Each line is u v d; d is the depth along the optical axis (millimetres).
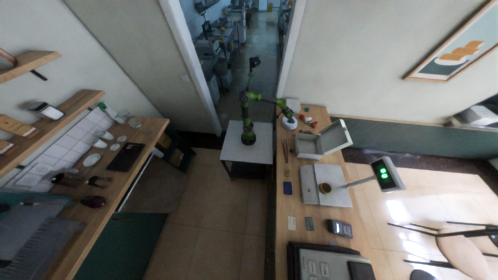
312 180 879
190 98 1582
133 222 1053
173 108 1782
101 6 874
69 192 889
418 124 1492
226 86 2937
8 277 588
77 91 994
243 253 1395
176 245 1427
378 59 977
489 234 989
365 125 1627
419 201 1700
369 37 868
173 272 1297
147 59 1191
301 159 1059
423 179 1878
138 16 907
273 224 1005
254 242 1453
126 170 987
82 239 736
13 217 595
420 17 750
